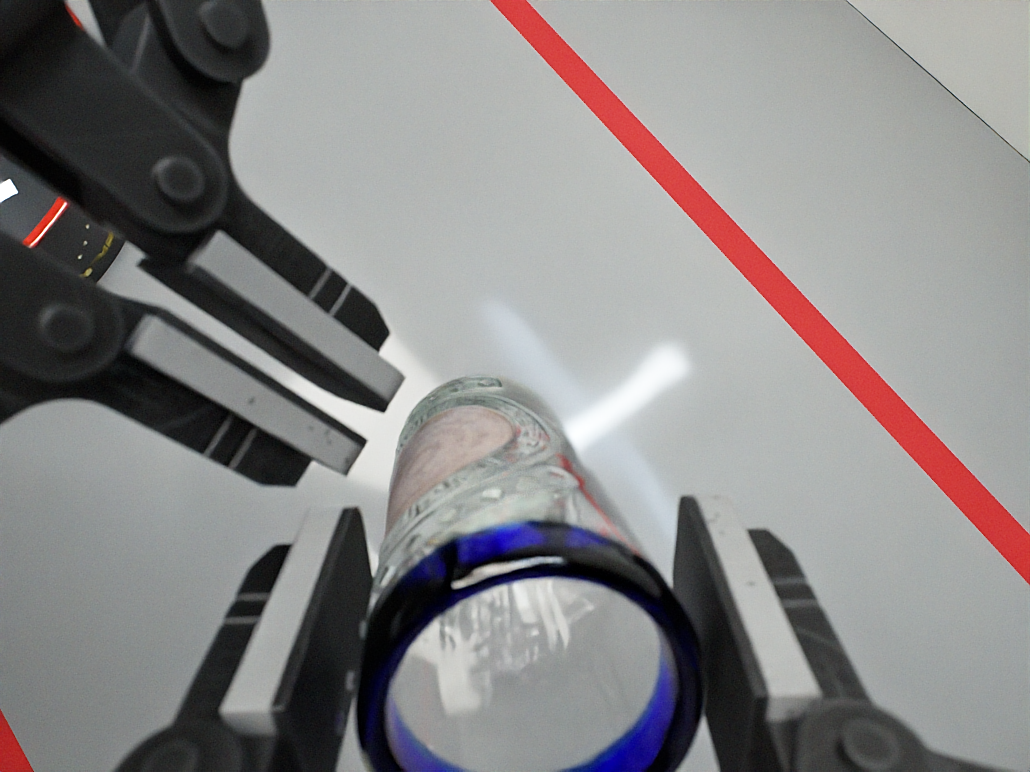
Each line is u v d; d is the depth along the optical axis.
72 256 0.486
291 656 0.077
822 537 0.472
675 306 0.521
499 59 0.585
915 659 0.450
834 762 0.063
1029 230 0.544
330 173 0.550
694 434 0.492
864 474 0.485
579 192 0.548
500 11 0.600
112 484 0.475
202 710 0.076
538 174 0.553
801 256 0.535
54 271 0.074
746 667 0.074
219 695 0.078
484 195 0.546
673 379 0.504
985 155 0.564
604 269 0.529
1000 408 0.501
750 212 0.545
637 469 0.484
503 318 0.516
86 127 0.074
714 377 0.504
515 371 0.503
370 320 0.107
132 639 0.446
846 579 0.464
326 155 0.555
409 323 0.513
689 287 0.525
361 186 0.547
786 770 0.068
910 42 0.584
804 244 0.538
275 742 0.073
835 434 0.493
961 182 0.556
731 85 0.581
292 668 0.076
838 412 0.498
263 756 0.071
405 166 0.553
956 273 0.532
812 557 0.468
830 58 0.590
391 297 0.519
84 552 0.461
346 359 0.101
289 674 0.075
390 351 0.507
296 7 0.598
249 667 0.076
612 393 0.500
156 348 0.083
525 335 0.512
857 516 0.476
